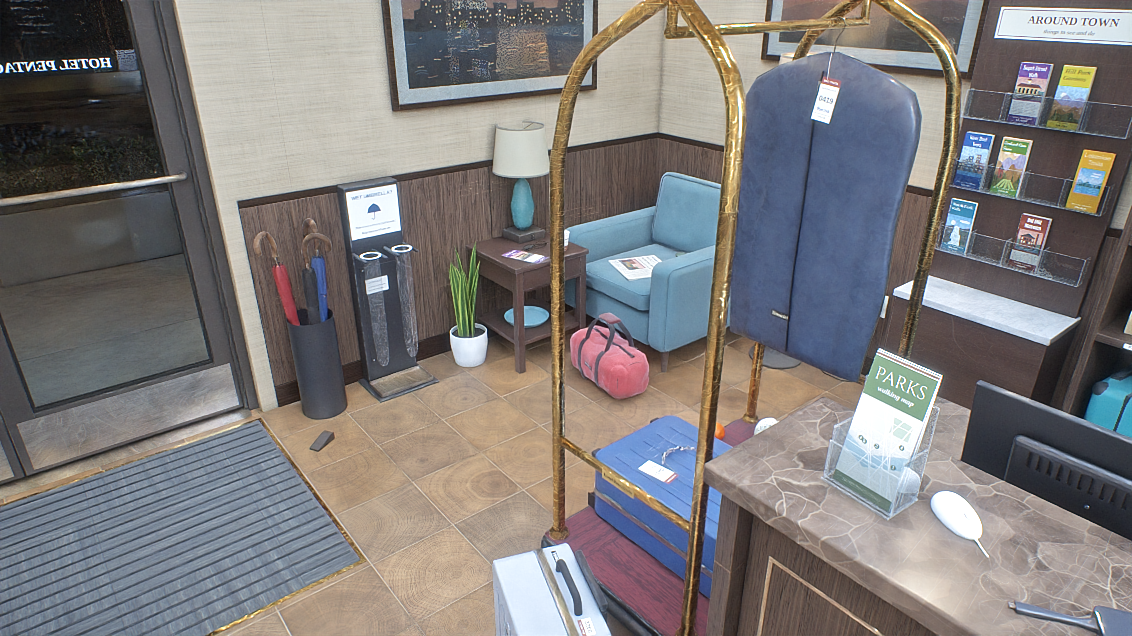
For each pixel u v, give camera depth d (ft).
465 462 9.796
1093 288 9.063
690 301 11.587
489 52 11.277
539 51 11.852
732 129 4.354
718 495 6.688
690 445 7.410
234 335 10.419
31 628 7.240
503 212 12.501
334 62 9.874
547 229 13.262
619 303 12.307
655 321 11.547
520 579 5.577
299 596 7.649
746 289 7.558
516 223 12.361
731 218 4.489
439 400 11.246
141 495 9.123
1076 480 3.566
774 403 11.205
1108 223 8.688
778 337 7.481
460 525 8.659
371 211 10.644
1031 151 9.095
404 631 7.242
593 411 10.975
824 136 6.383
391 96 10.509
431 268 11.949
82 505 8.945
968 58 9.470
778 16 11.475
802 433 4.140
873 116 5.997
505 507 8.959
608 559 6.970
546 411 10.970
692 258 11.475
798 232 6.842
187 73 8.953
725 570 4.205
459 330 12.082
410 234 11.486
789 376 11.977
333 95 10.013
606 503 7.289
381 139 10.671
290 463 9.739
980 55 9.260
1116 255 7.543
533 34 11.673
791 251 6.992
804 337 7.192
